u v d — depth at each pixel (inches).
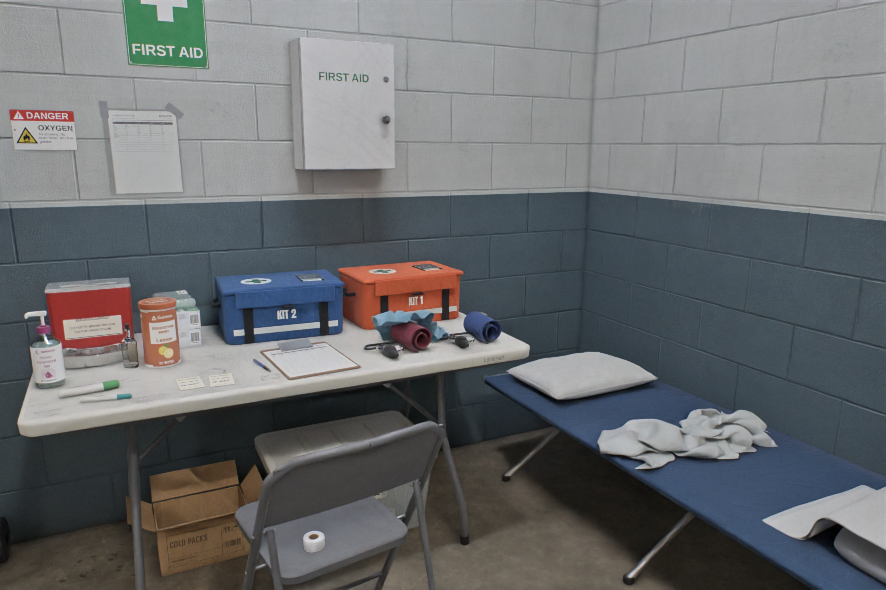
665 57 105.86
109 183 89.75
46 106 84.73
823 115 83.65
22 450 91.80
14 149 84.16
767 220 92.25
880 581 60.83
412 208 110.61
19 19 81.61
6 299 87.18
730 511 72.29
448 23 106.66
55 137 85.80
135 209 91.84
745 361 97.81
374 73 96.93
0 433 90.14
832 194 83.60
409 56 104.89
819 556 64.43
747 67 92.73
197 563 88.64
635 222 115.55
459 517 101.32
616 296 121.84
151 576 86.97
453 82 109.18
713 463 83.91
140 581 75.15
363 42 95.27
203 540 88.24
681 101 103.82
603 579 87.04
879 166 78.19
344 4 98.72
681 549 93.67
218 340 91.10
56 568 88.46
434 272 100.51
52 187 86.87
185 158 93.35
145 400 69.60
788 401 92.06
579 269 129.27
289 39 96.26
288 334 91.37
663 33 105.75
